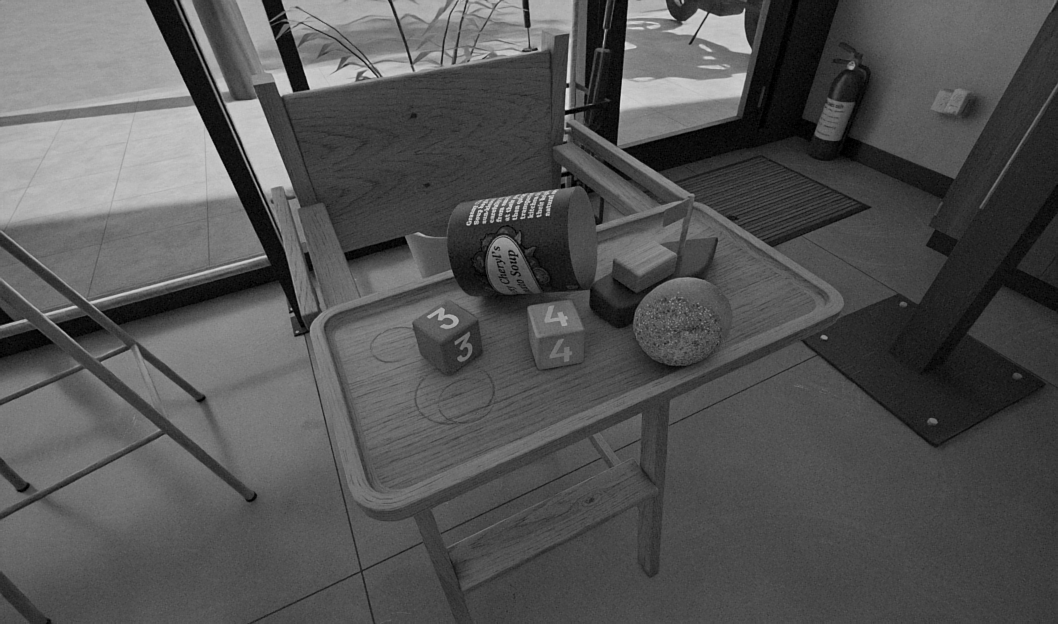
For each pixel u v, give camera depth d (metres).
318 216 0.640
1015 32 1.732
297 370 1.494
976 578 1.007
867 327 1.529
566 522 0.813
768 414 1.322
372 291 1.763
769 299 0.473
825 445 1.247
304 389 1.438
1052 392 1.342
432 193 0.743
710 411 1.335
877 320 1.550
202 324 1.662
